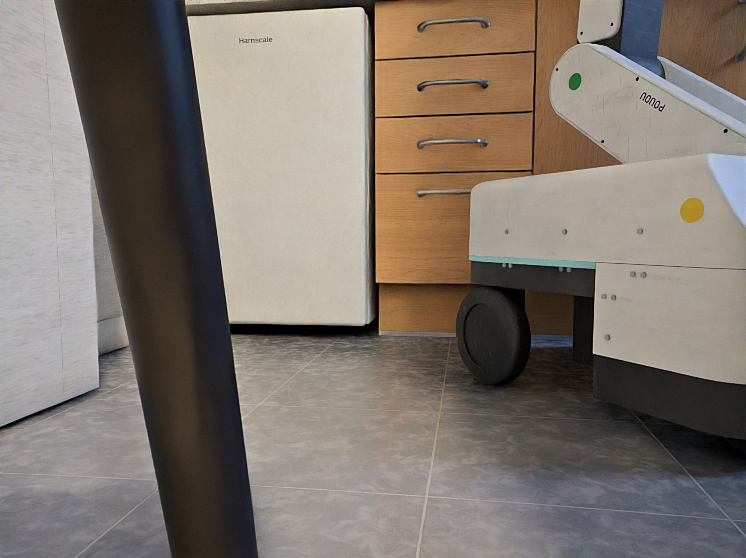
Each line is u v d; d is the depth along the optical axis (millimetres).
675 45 1414
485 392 1059
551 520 594
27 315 916
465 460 746
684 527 584
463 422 893
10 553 545
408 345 1495
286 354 1392
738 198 700
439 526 582
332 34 1497
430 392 1059
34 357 931
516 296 1120
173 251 166
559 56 1455
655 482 685
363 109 1505
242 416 928
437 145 1516
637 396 800
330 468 723
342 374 1195
